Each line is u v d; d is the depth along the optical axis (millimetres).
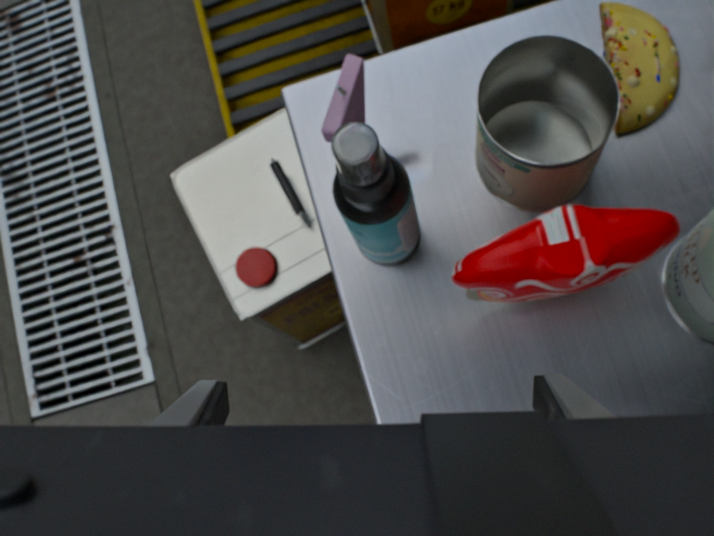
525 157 455
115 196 1445
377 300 451
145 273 1401
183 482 73
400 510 67
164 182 1434
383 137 472
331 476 74
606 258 331
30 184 1490
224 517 67
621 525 64
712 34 458
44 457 78
